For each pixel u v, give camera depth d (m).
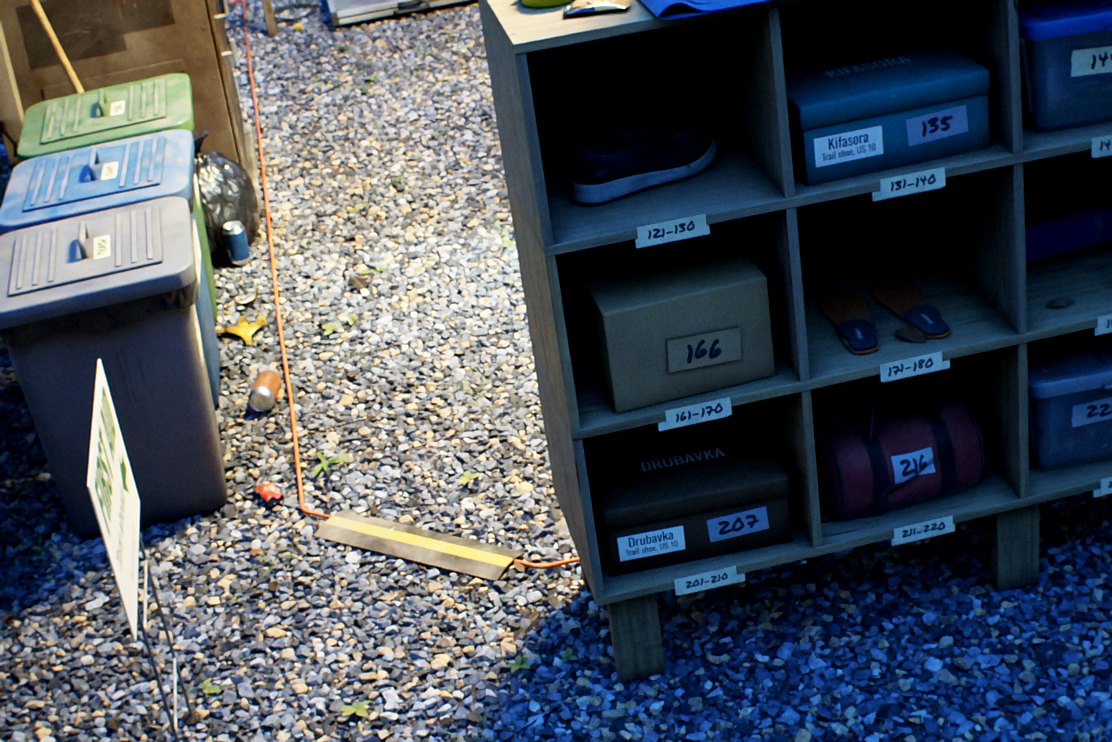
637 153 3.053
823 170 2.999
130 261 3.860
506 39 2.843
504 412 4.350
